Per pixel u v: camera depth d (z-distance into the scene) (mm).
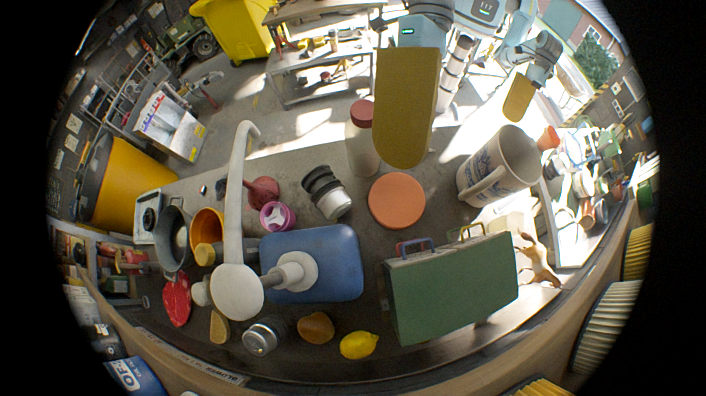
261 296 97
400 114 228
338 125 1630
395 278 273
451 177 503
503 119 1579
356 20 2382
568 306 57
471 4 467
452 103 1498
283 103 1626
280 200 513
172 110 1318
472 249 276
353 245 261
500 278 249
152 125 1109
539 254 291
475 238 334
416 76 189
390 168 523
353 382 257
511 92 390
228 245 103
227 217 111
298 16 1205
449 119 1312
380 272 399
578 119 975
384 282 391
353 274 242
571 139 448
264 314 405
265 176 519
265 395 63
